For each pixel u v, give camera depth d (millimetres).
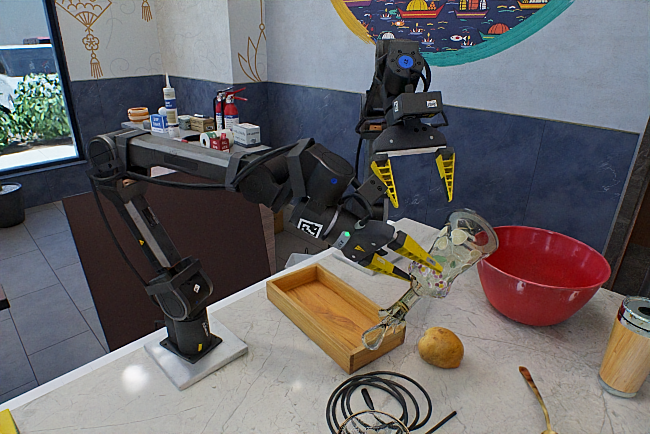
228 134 2168
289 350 815
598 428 646
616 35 1686
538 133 2029
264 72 3420
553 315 818
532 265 1014
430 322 900
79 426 640
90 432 631
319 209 558
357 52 2706
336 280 964
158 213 1818
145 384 726
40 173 3563
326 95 3008
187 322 740
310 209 560
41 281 2498
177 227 1891
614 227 1895
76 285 2467
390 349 809
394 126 681
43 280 2509
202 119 2527
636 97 1700
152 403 688
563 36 1832
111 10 3572
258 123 3526
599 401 696
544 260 1000
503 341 843
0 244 2935
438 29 2257
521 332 869
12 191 3124
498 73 2095
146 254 711
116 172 636
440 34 2258
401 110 612
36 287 2436
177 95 3962
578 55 1812
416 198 2695
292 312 878
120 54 3743
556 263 981
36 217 3389
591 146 1873
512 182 2199
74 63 3499
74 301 2316
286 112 3391
